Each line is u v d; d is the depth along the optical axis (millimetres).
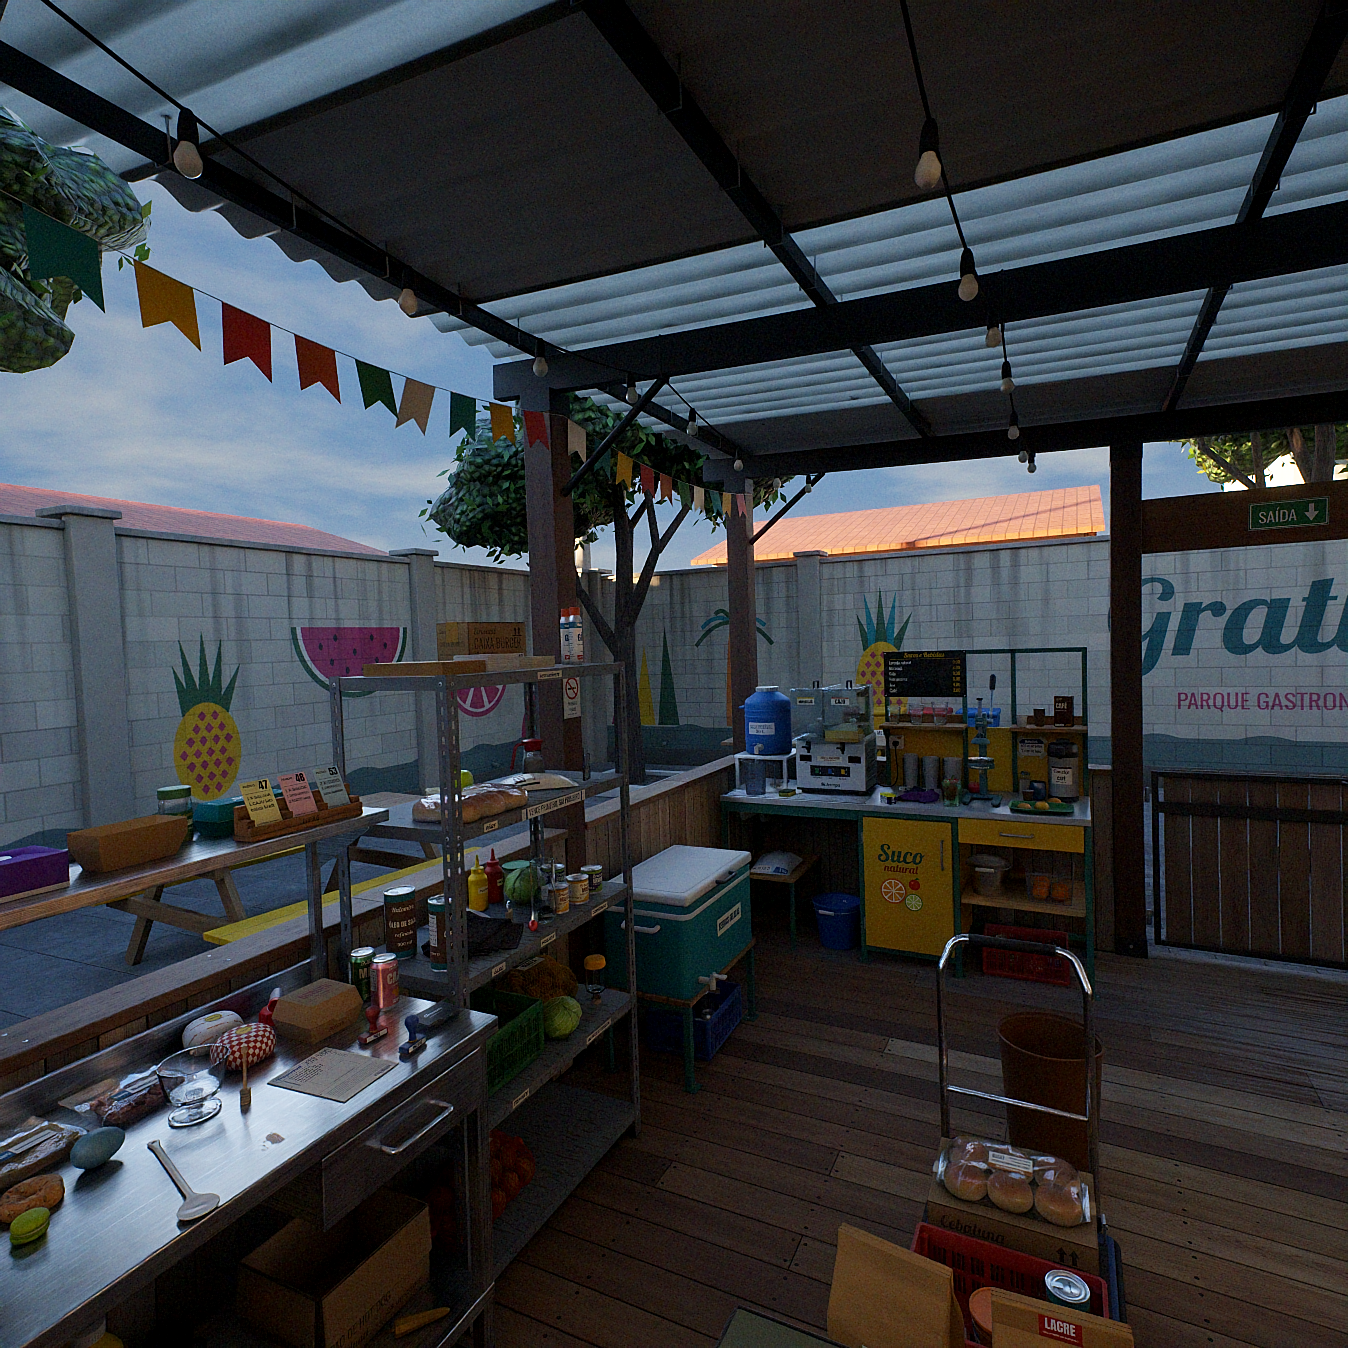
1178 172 2174
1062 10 1589
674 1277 2261
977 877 4136
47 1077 1622
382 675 2206
